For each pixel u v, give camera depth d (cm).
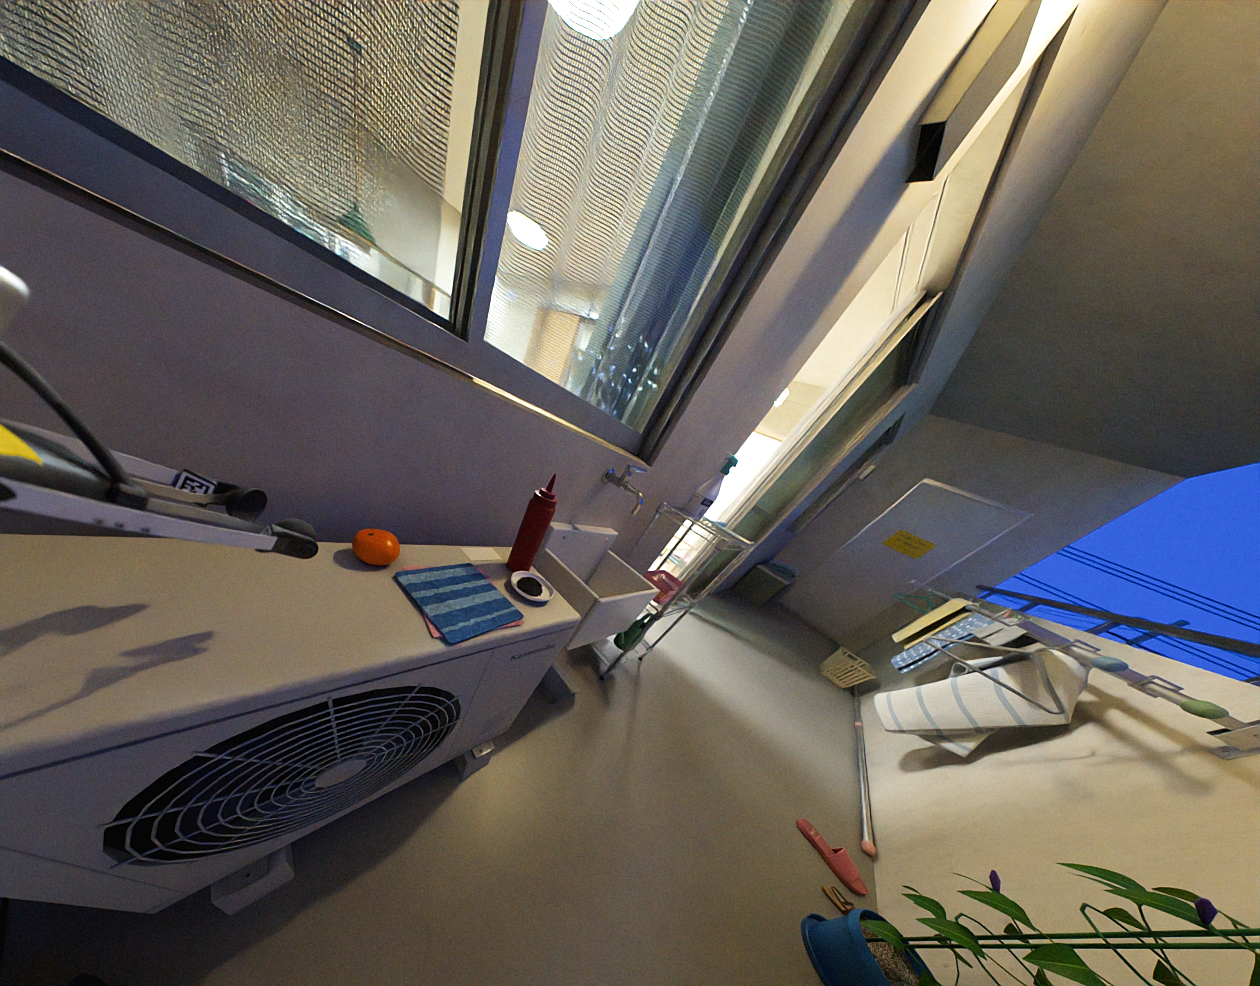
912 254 167.1
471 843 73.6
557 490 77.7
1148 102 92.4
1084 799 90.7
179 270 28.1
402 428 47.7
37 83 23.9
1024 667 117.8
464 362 48.8
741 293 69.4
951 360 209.8
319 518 50.1
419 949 57.6
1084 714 112.7
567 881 75.3
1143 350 157.3
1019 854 90.2
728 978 72.9
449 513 64.0
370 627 35.8
